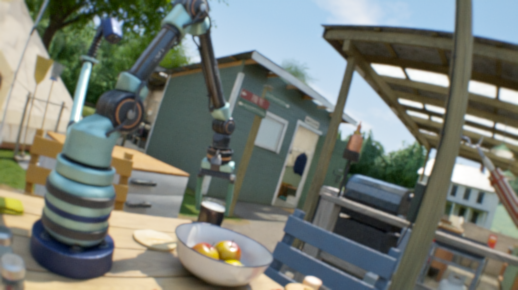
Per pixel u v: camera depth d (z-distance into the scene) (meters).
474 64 2.308
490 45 1.847
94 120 0.425
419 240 0.970
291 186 8.255
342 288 0.857
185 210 3.797
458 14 0.991
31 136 3.372
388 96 3.893
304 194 7.191
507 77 2.123
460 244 0.947
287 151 6.570
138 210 1.472
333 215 1.448
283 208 6.676
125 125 0.458
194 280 0.559
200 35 0.575
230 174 0.730
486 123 3.551
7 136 2.908
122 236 0.635
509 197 0.759
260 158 6.027
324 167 3.025
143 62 0.477
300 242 3.040
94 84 39.228
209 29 0.556
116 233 0.637
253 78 5.431
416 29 2.328
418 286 1.047
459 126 0.947
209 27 0.554
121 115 0.445
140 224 0.764
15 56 3.307
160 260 0.593
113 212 0.768
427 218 0.970
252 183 6.018
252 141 4.236
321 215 1.461
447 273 4.138
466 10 0.962
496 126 3.419
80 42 35.243
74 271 0.376
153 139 7.229
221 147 0.714
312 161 7.235
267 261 0.632
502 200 0.786
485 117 3.100
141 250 0.604
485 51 1.844
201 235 0.704
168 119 6.858
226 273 0.516
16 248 0.359
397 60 3.062
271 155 6.237
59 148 0.905
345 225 2.924
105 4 6.960
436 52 2.550
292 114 6.418
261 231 4.019
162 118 7.124
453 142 0.955
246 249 0.709
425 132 5.810
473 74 2.376
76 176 0.391
